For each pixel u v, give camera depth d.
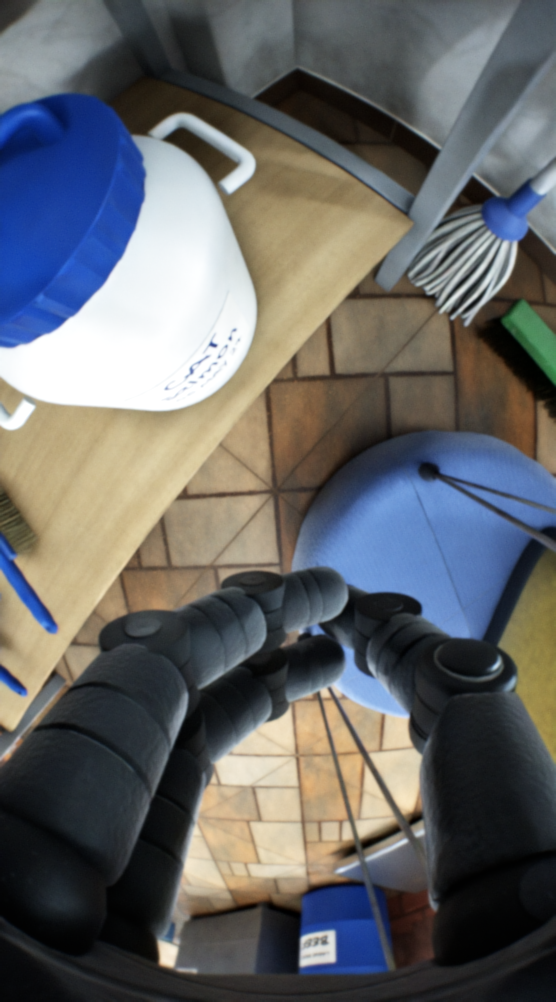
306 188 0.360
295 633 0.746
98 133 0.115
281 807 0.887
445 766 0.056
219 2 0.204
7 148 0.115
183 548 0.720
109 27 0.204
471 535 0.495
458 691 0.072
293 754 0.829
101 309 0.183
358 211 0.364
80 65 0.246
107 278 0.162
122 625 0.085
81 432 0.442
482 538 0.495
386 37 0.271
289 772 0.846
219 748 0.090
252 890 1.059
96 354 0.204
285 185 0.361
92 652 0.796
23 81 0.209
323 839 0.924
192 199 0.185
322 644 0.129
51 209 0.125
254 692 0.106
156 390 0.279
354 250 0.376
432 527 0.496
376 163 0.532
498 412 0.625
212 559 0.721
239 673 0.111
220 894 1.092
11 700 0.566
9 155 0.116
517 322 0.486
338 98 0.468
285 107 0.508
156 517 0.460
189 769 0.075
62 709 0.052
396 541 0.503
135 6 0.163
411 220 0.362
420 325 0.602
